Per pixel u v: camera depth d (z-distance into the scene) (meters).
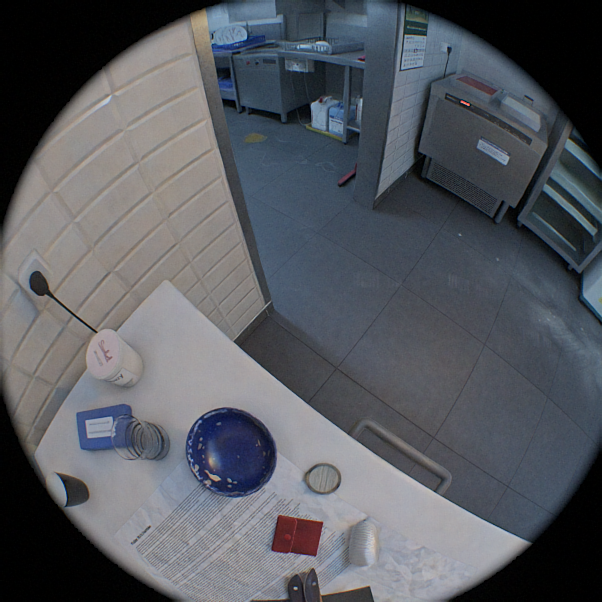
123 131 0.412
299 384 1.384
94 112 0.319
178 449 0.467
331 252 1.725
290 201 1.935
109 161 0.432
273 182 2.041
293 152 2.229
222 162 0.710
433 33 0.923
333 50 1.659
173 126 0.508
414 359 1.421
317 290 1.611
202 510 0.413
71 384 0.629
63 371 0.583
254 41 2.151
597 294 1.316
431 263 1.683
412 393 1.344
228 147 0.688
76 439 0.453
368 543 0.352
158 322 0.588
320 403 1.340
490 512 1.002
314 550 0.376
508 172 1.371
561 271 1.665
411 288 1.606
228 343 0.565
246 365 0.544
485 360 1.396
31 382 0.472
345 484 0.441
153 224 0.650
